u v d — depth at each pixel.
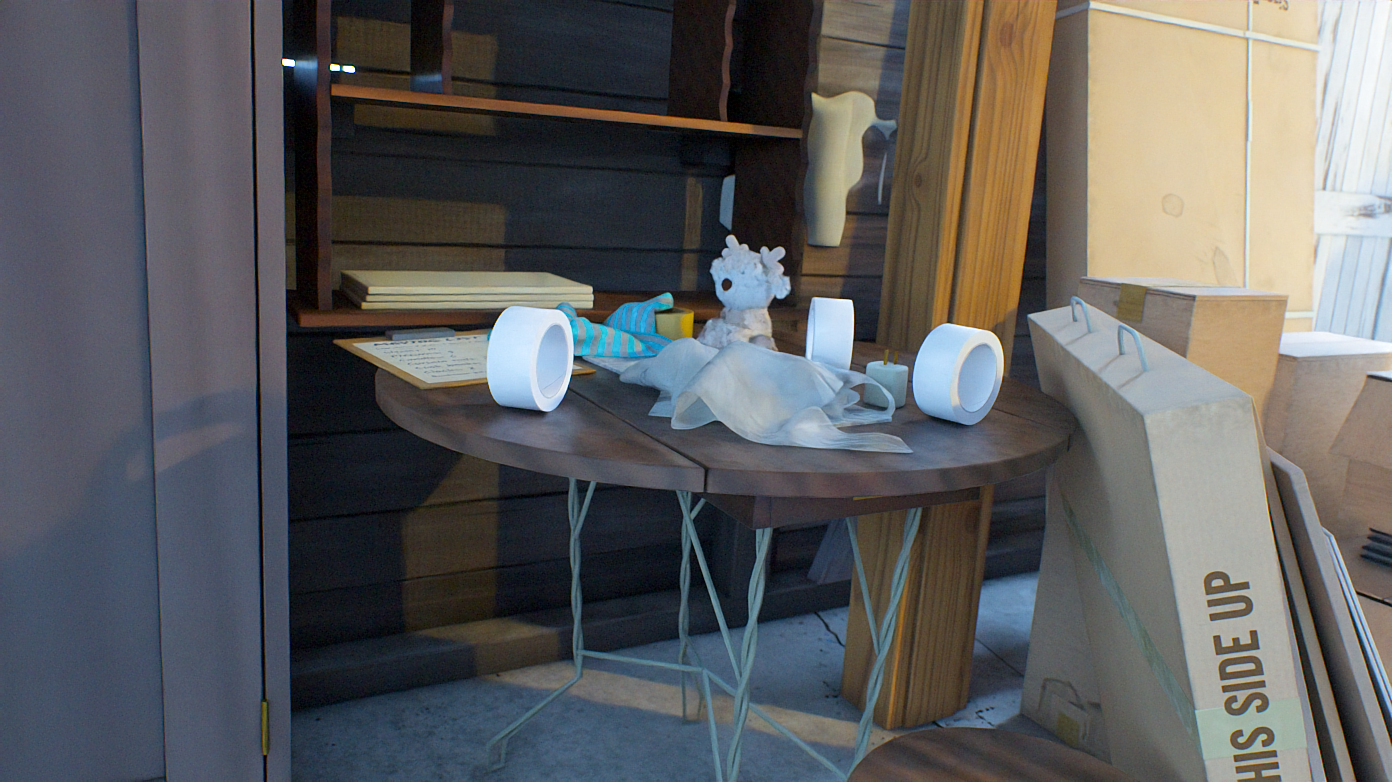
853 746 1.789
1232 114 2.299
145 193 1.060
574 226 1.954
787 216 1.835
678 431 1.017
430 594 1.960
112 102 1.036
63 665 1.118
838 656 2.122
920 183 1.715
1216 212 2.286
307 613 1.851
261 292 1.134
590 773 1.656
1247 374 1.702
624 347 1.396
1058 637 1.857
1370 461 1.716
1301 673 0.921
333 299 1.554
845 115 2.139
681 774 1.671
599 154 1.950
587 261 1.981
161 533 1.133
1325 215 2.910
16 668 1.096
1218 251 2.295
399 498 1.892
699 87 1.781
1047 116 2.170
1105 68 2.089
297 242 1.601
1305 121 2.438
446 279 1.608
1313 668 0.929
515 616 2.046
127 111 1.044
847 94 2.187
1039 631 1.896
